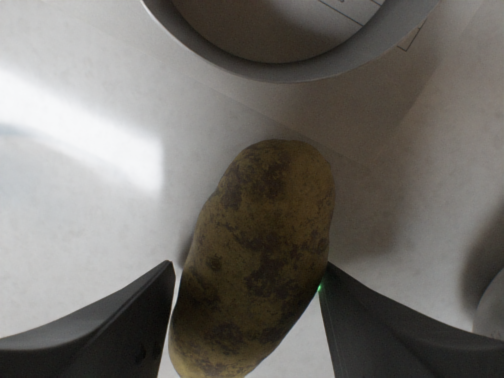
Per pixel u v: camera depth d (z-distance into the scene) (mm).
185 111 132
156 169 141
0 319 169
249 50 124
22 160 139
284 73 101
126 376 96
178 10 119
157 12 88
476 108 131
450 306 165
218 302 122
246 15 119
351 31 121
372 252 154
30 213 148
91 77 128
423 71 126
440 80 128
